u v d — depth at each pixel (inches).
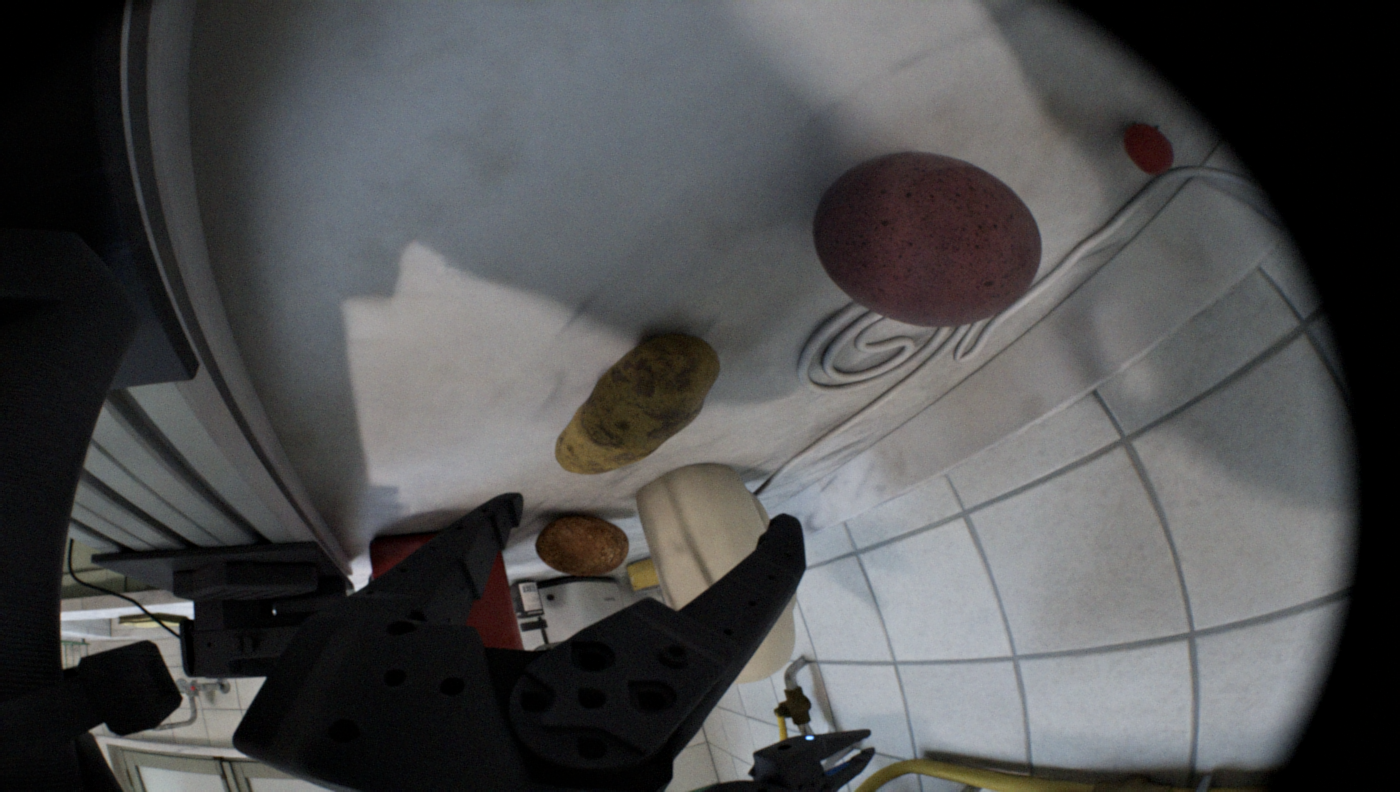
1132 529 5.38
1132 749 3.93
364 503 9.88
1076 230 3.36
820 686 19.63
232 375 3.98
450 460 8.70
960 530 11.13
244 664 7.23
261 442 5.35
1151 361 4.13
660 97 2.30
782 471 13.71
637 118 2.53
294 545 7.27
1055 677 7.28
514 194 3.25
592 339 5.85
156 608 17.42
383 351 5.08
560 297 4.88
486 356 5.74
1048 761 6.57
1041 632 8.04
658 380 5.59
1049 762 6.52
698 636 2.26
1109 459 5.88
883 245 2.67
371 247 3.44
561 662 2.03
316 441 6.72
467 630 2.34
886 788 13.86
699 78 2.08
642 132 2.70
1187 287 2.32
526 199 3.34
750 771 9.48
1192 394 3.31
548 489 11.64
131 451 3.23
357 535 12.12
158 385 2.60
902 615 14.00
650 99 2.32
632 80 2.10
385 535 12.67
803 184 3.39
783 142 2.81
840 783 8.77
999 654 9.49
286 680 2.17
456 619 3.57
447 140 2.47
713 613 2.90
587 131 2.63
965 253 2.31
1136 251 3.08
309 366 4.91
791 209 3.78
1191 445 3.60
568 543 13.12
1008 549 9.34
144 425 3.22
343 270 3.62
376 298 4.16
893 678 14.41
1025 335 6.92
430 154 2.57
